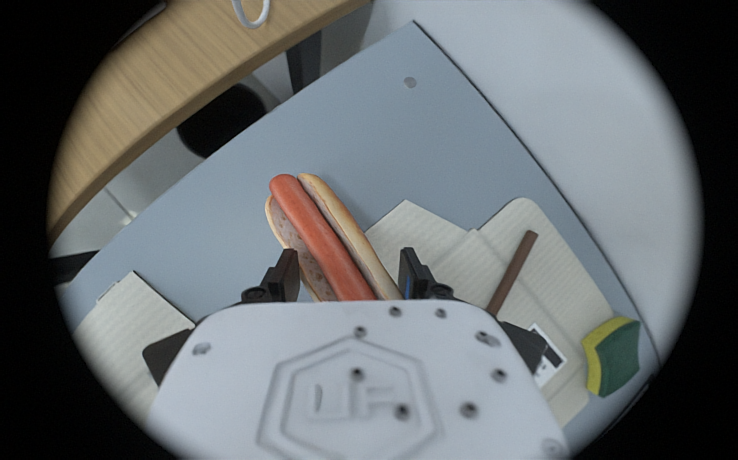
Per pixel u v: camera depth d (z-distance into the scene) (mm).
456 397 62
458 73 248
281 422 54
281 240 173
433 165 247
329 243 163
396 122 239
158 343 97
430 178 246
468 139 252
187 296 211
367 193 236
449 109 248
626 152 188
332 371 69
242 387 62
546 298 271
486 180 257
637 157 183
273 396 61
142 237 203
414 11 235
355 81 231
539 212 266
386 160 238
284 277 132
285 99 888
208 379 64
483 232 255
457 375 68
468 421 56
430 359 73
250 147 217
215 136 890
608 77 157
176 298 210
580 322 282
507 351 77
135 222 202
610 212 245
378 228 236
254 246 220
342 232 167
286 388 62
